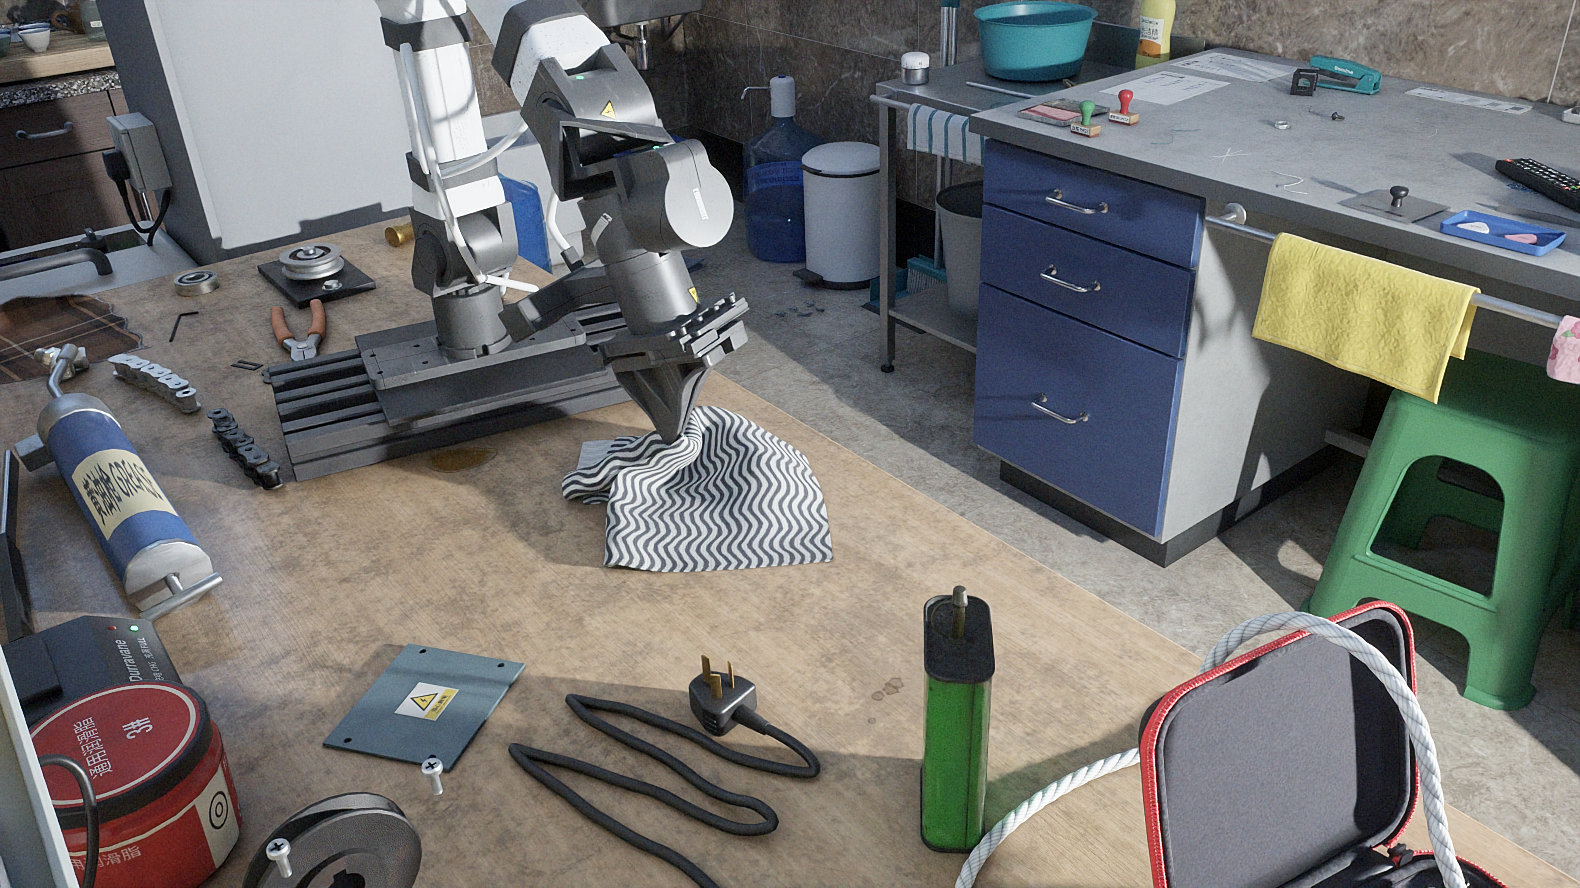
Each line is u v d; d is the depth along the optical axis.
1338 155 1.908
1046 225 2.170
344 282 1.411
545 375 1.101
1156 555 2.320
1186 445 2.151
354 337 1.190
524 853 0.684
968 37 3.148
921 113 2.561
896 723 0.763
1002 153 2.196
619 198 0.852
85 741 0.651
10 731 0.462
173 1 1.427
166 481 1.053
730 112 4.121
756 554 0.924
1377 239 1.656
